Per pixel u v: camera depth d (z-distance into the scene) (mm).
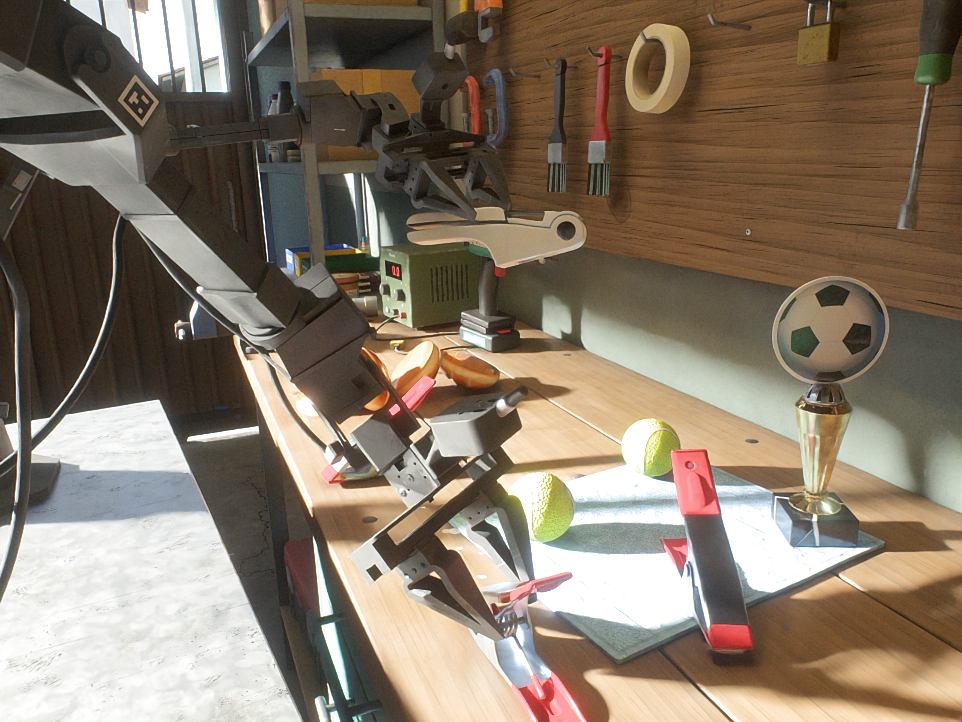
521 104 1496
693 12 997
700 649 574
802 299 671
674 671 550
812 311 673
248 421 3637
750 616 611
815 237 856
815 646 572
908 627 591
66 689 499
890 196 761
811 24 785
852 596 633
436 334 1591
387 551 505
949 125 695
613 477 867
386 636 602
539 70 1409
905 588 641
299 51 1787
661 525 755
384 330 1664
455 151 856
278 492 1832
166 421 1012
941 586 642
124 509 757
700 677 543
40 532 715
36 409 3283
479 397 522
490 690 537
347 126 880
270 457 1804
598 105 1167
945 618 599
